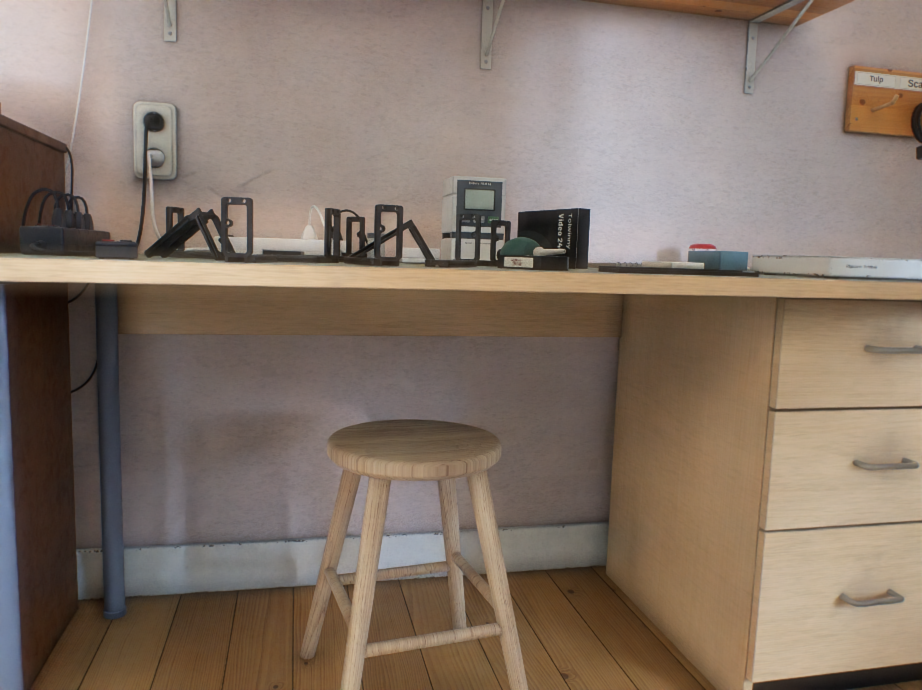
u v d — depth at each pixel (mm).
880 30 1826
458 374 1691
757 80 1768
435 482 1710
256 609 1539
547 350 1732
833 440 1181
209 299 1483
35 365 1261
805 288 1037
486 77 1623
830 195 1850
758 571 1188
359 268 895
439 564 1409
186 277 852
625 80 1695
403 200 1615
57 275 822
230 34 1497
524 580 1721
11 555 898
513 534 1749
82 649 1361
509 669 1181
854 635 1238
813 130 1818
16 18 1408
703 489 1348
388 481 1121
